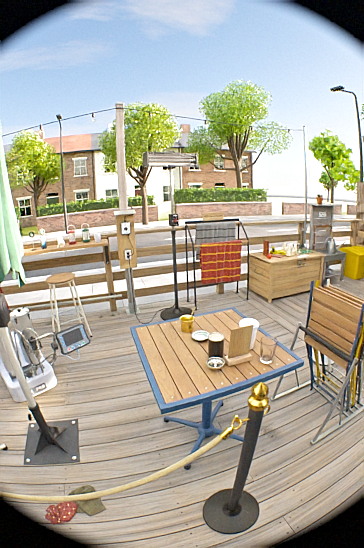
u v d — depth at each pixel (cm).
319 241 423.8
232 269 345.2
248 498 98.6
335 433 132.9
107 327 300.5
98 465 124.5
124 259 313.8
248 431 69.9
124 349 255.0
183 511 96.1
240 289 404.6
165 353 124.3
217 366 110.3
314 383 186.4
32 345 166.0
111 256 327.2
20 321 170.8
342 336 127.8
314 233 413.3
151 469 124.4
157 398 93.8
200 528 85.1
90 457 129.9
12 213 109.5
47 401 176.0
